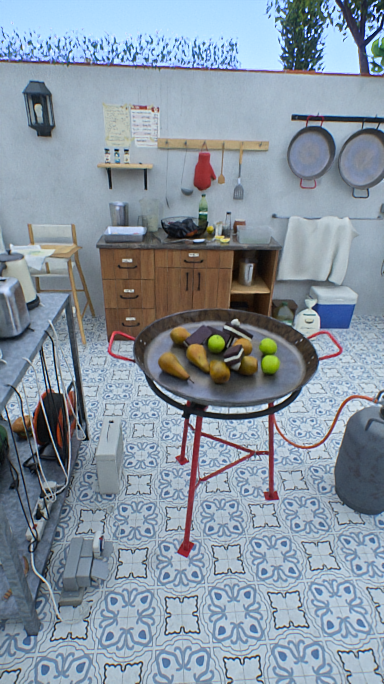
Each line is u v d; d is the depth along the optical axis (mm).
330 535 1693
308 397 2595
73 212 3222
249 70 2819
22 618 1268
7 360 1245
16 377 1160
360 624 1384
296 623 1382
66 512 1761
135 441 2180
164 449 2131
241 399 1245
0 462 1723
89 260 3426
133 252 2828
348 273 3628
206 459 2073
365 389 2696
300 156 3080
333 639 1341
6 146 2960
